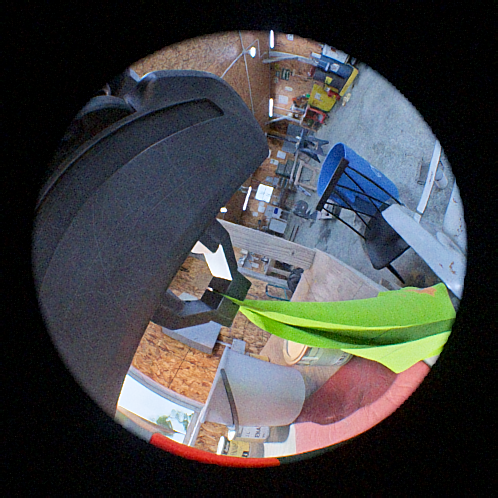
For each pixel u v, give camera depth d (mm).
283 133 6474
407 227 200
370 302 73
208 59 583
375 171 787
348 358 170
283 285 2608
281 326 78
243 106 57
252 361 308
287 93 3171
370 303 71
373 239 737
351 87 1230
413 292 68
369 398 72
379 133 922
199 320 56
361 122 1300
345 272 317
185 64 465
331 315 69
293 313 74
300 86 2557
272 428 195
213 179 51
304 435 99
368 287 216
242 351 989
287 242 559
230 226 570
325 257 458
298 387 233
